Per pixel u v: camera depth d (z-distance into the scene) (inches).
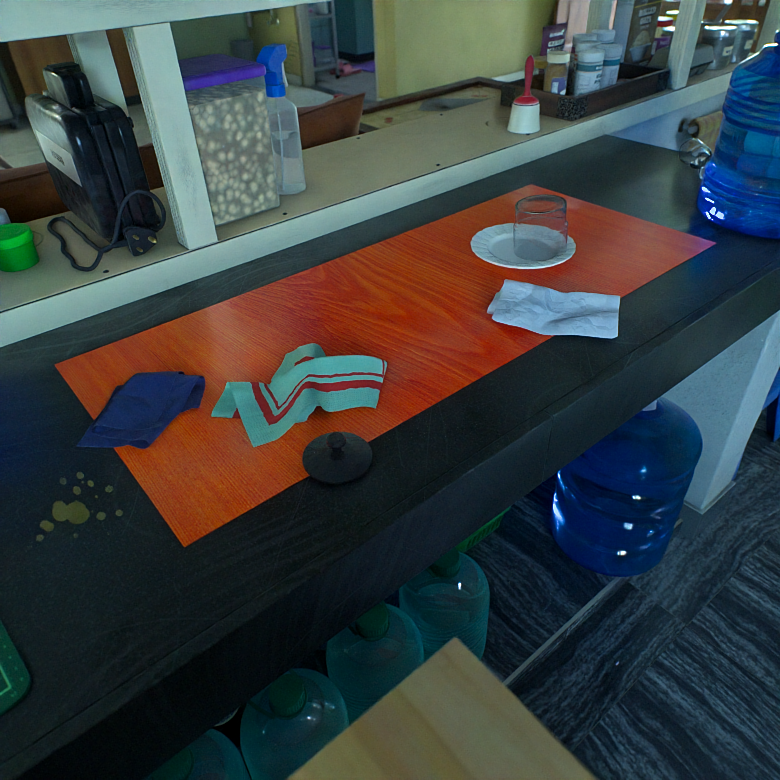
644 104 62.44
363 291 37.82
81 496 25.36
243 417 28.42
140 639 20.29
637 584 58.41
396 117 94.31
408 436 27.48
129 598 21.51
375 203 46.36
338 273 39.79
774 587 57.78
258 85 226.45
